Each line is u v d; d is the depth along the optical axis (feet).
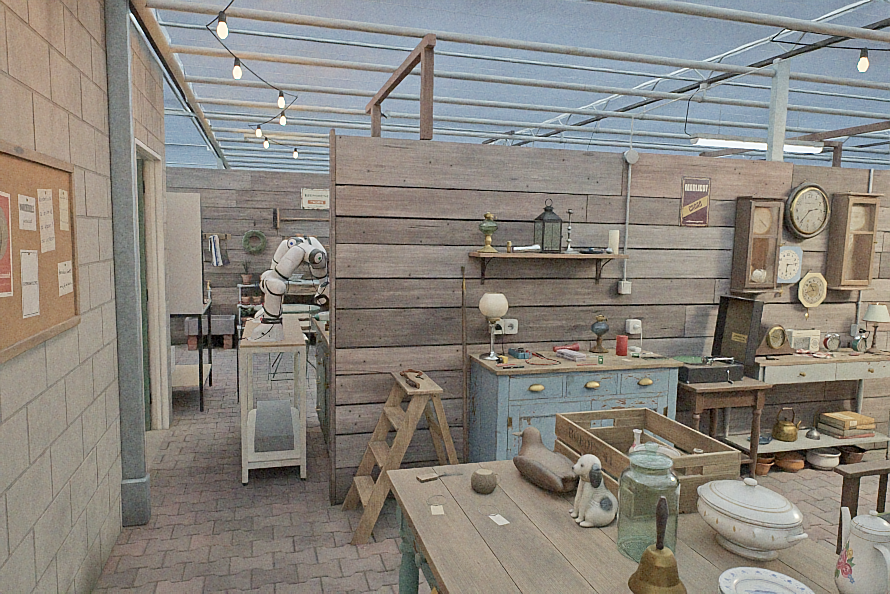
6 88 6.032
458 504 5.992
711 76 17.319
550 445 11.195
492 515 5.751
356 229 11.306
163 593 8.827
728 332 13.359
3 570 5.831
